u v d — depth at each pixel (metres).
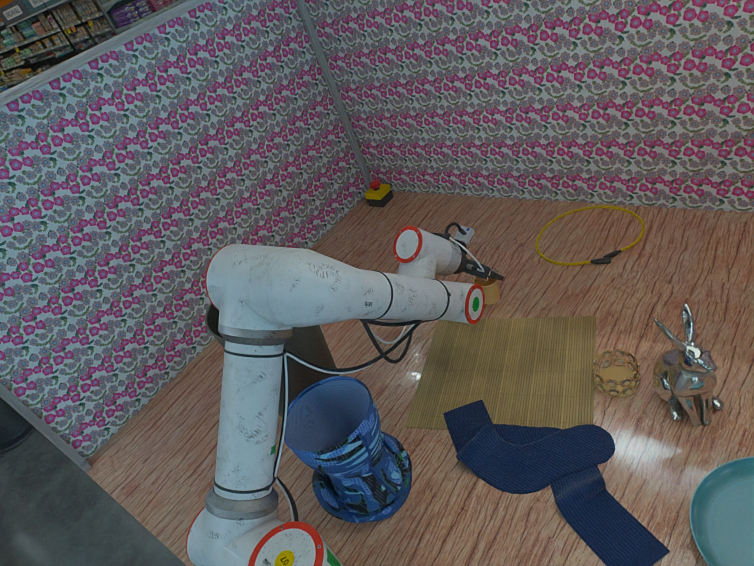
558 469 0.952
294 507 0.900
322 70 1.774
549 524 0.893
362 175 2.002
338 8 1.600
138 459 1.347
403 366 1.285
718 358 1.022
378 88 1.711
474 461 1.006
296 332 1.068
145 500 1.235
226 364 0.837
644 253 1.303
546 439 1.004
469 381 1.178
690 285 1.180
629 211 1.432
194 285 1.560
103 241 1.350
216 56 1.494
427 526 0.961
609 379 1.007
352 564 0.954
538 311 1.274
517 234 1.532
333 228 1.925
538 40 1.316
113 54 1.296
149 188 1.415
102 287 1.367
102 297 1.371
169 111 1.421
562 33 1.273
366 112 1.809
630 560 0.810
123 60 1.315
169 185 1.454
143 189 1.404
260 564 0.773
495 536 0.908
